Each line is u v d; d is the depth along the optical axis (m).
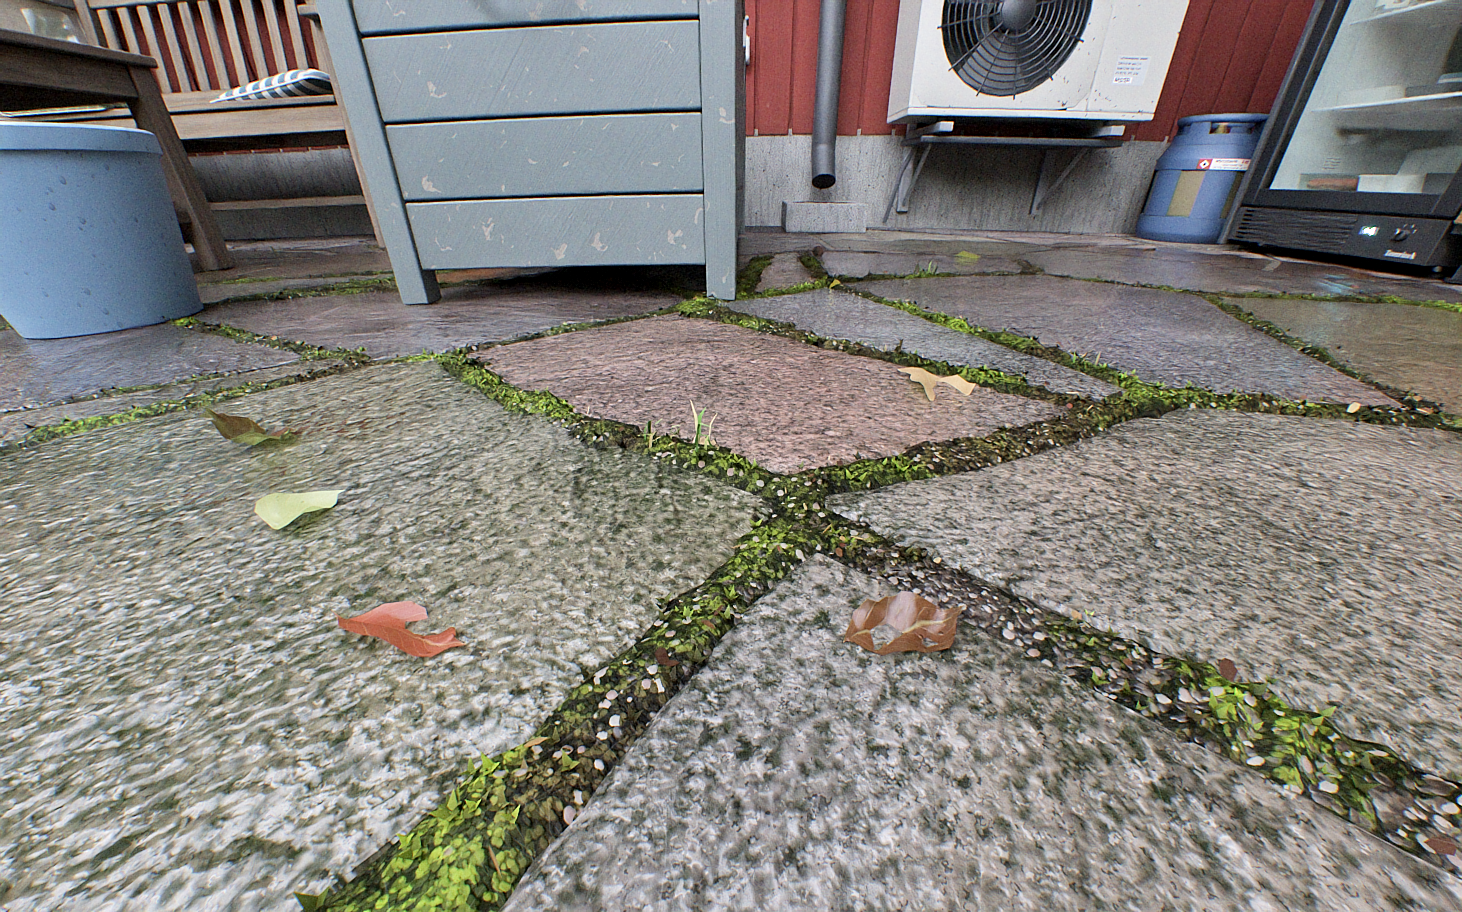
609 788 0.158
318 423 0.407
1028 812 0.150
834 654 0.204
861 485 0.316
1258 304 0.811
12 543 0.269
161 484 0.325
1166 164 1.668
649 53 0.632
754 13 1.737
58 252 0.632
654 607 0.230
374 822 0.150
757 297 0.806
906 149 1.904
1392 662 0.193
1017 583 0.238
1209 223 1.631
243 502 0.304
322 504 0.298
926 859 0.140
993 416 0.407
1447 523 0.276
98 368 0.552
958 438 0.368
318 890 0.134
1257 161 1.444
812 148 1.875
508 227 0.748
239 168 2.064
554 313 0.735
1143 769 0.161
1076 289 0.899
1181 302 0.809
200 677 0.193
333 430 0.394
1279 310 0.773
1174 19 1.395
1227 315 0.731
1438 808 0.146
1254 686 0.182
